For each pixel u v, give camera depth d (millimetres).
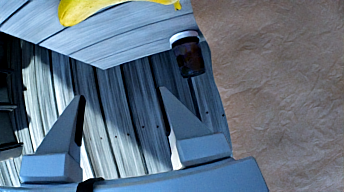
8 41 711
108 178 598
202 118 548
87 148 629
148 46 405
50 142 64
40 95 654
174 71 562
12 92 700
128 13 244
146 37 351
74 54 330
